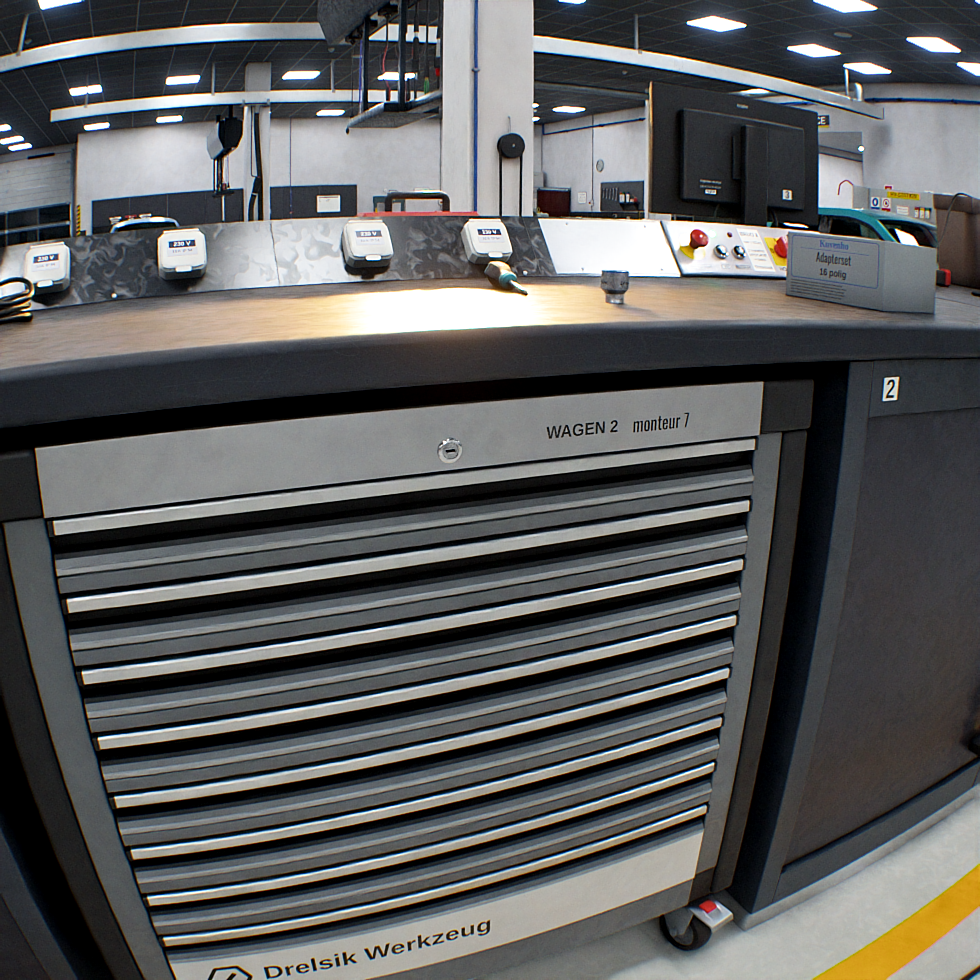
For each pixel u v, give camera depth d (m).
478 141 4.228
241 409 0.793
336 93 12.727
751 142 1.926
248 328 0.781
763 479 0.982
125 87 12.865
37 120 14.418
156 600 0.728
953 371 1.065
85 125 16.608
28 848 0.807
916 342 0.998
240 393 0.692
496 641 0.892
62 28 7.868
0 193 18.771
